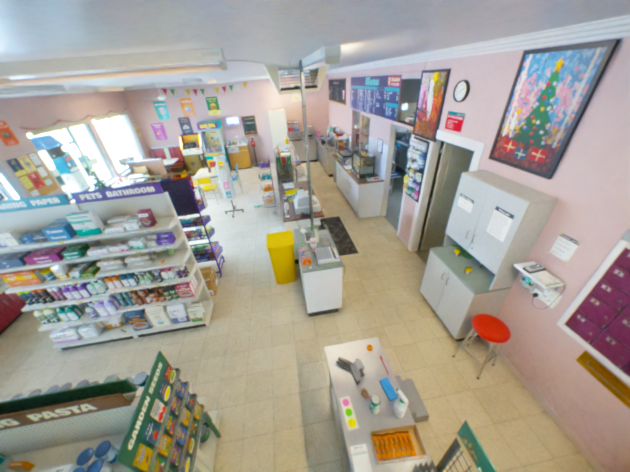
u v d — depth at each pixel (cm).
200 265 461.7
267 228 560.5
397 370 274.9
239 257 474.4
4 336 353.2
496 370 267.6
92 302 317.0
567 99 181.8
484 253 248.7
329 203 648.2
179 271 298.6
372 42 170.7
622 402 175.7
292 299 374.4
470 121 276.0
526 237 216.9
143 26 79.3
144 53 131.9
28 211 261.4
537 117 204.0
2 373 305.1
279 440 228.9
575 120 178.2
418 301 354.4
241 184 775.8
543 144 202.3
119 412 134.1
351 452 153.5
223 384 275.2
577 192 185.5
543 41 190.9
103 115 691.9
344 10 80.1
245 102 882.6
